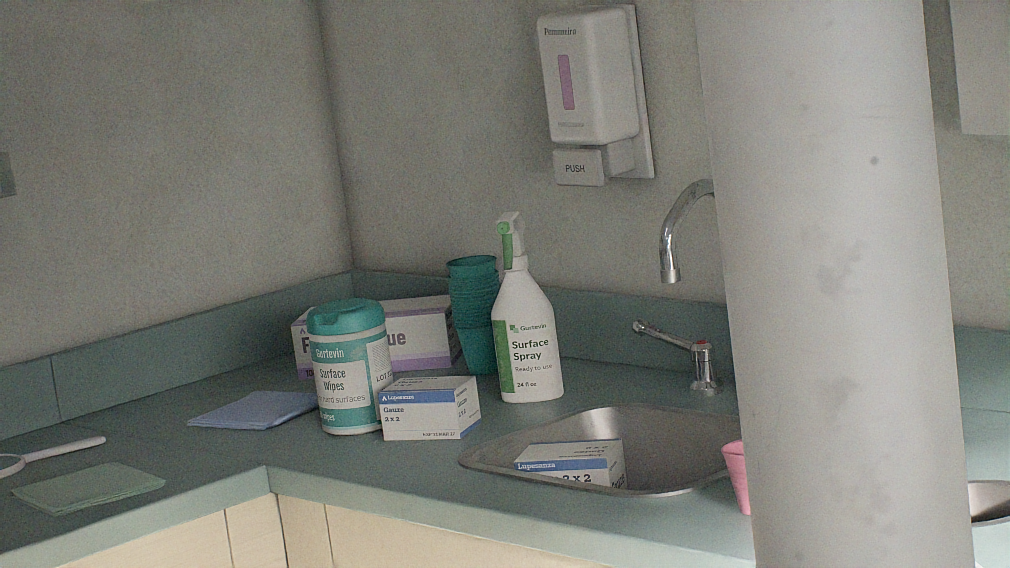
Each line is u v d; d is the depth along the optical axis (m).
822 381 0.544
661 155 3.291
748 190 0.543
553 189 3.473
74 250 3.530
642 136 3.293
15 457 3.299
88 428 3.461
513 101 3.494
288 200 3.781
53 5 3.481
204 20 3.655
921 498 0.551
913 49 0.539
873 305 0.540
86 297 3.549
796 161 0.535
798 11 0.527
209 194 3.682
